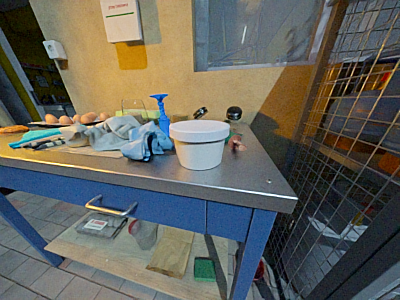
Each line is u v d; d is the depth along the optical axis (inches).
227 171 8.41
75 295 24.15
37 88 142.29
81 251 25.09
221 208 8.59
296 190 29.52
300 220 20.68
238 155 10.78
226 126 8.22
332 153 15.17
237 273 11.82
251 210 8.04
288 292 20.96
